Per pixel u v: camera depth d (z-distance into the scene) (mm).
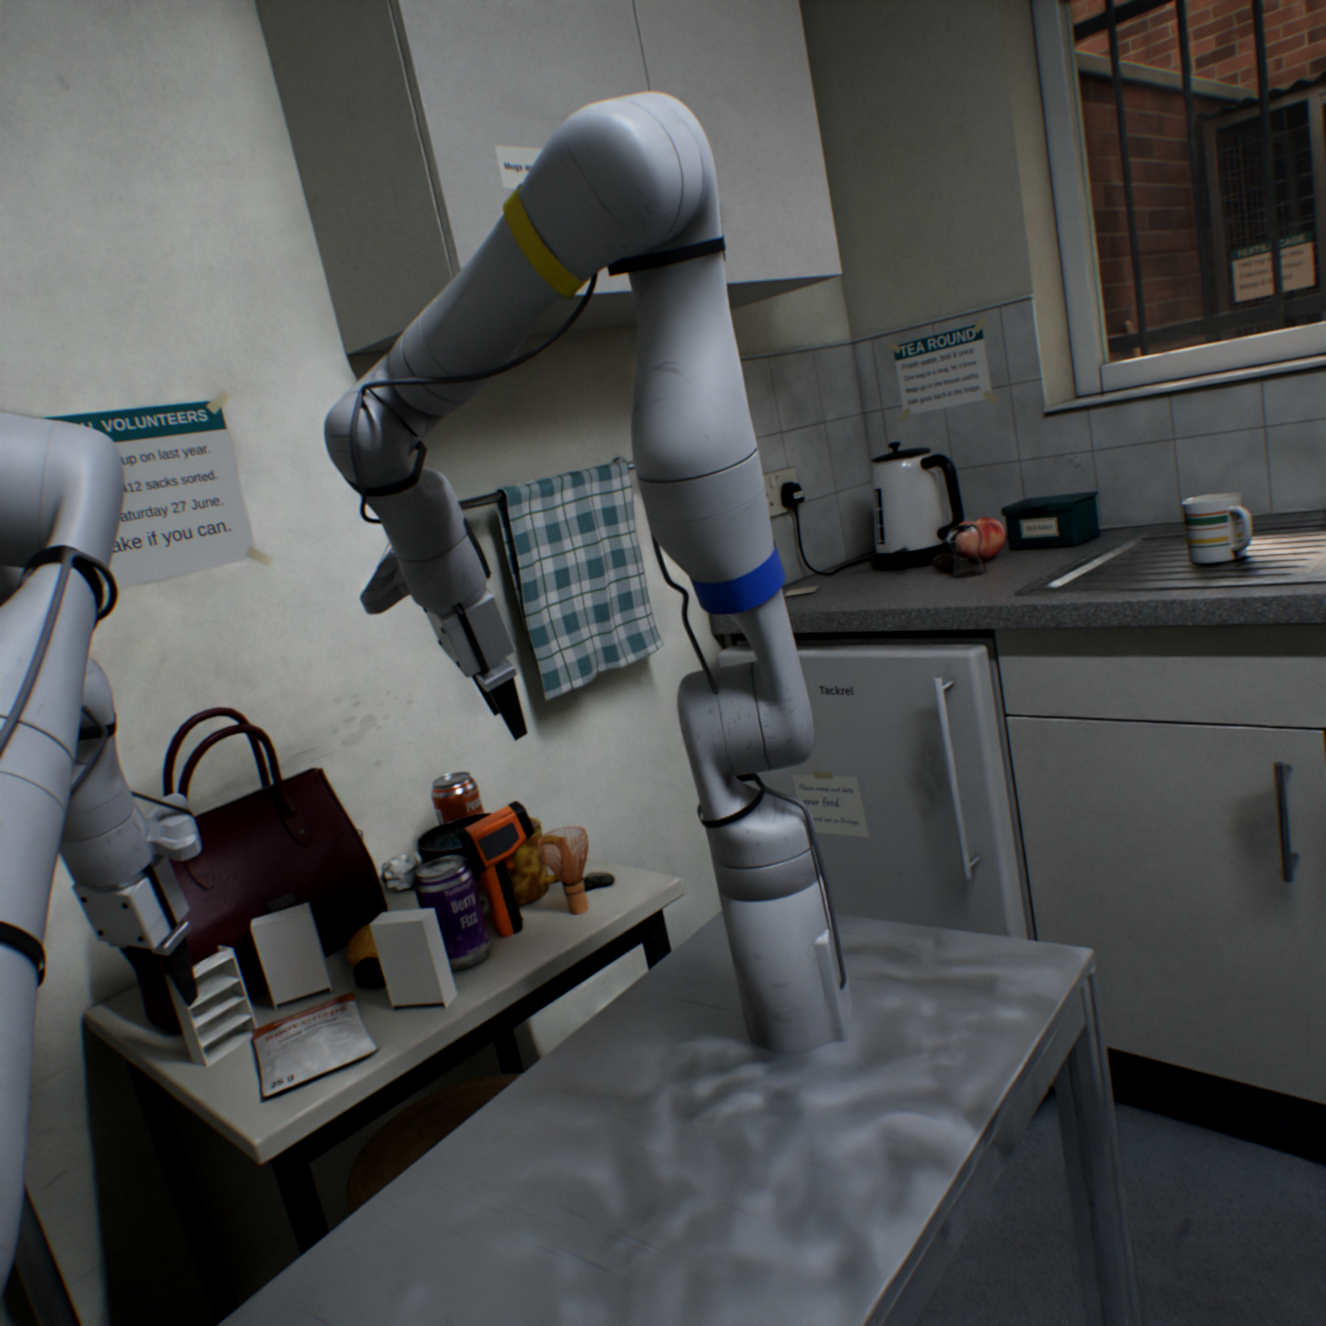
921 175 2164
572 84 1421
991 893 1764
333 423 855
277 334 1462
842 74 2217
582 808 1854
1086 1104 984
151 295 1347
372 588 990
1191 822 1556
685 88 1570
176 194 1366
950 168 2119
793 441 2234
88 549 612
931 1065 859
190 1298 1395
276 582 1465
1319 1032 1517
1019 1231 1628
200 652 1394
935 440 2305
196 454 1387
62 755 545
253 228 1437
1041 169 2095
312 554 1501
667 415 749
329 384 1516
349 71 1338
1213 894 1565
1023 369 2127
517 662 1752
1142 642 1529
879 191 2236
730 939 925
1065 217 2121
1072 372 2200
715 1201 759
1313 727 1406
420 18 1259
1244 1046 1601
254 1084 1039
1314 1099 1551
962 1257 1602
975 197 2101
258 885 1231
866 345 2353
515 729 1095
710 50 1607
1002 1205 1685
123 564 1326
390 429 859
